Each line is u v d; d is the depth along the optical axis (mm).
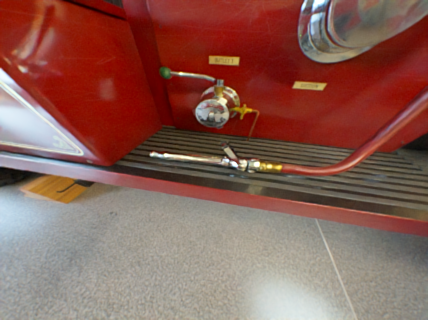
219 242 630
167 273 531
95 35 247
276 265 568
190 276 527
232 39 305
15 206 728
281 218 742
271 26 278
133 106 373
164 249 597
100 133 300
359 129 426
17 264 533
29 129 268
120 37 292
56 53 203
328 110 395
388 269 575
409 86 319
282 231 685
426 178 373
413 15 192
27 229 638
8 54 164
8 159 385
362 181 351
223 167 351
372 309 477
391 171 397
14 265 530
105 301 464
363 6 192
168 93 438
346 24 209
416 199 311
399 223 288
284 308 469
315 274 550
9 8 157
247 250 609
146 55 375
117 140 349
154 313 447
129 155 396
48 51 195
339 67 312
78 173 379
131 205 765
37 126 254
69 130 249
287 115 429
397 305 488
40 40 185
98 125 291
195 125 527
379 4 188
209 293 491
